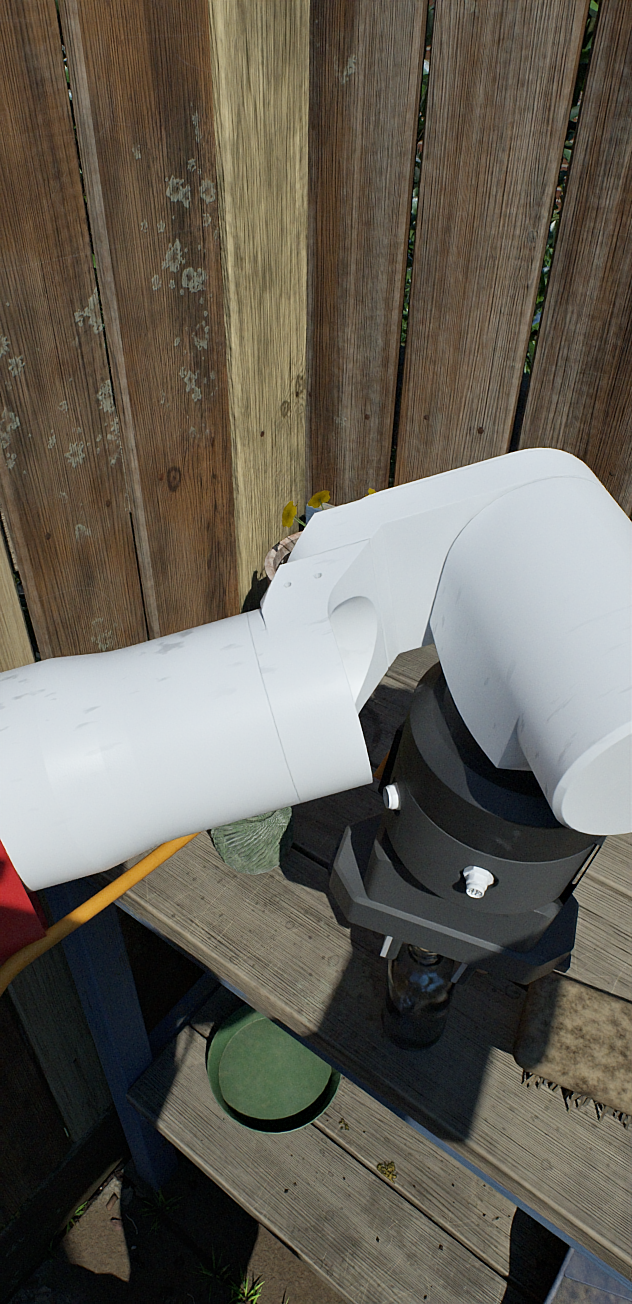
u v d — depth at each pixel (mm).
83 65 488
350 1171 849
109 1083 958
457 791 279
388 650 299
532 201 594
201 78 559
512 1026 495
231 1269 1067
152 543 706
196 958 611
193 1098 907
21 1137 923
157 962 1021
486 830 282
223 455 737
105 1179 1186
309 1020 498
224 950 536
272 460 800
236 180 620
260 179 640
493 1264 786
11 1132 901
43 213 504
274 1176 846
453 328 682
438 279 668
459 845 296
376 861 359
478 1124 451
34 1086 902
